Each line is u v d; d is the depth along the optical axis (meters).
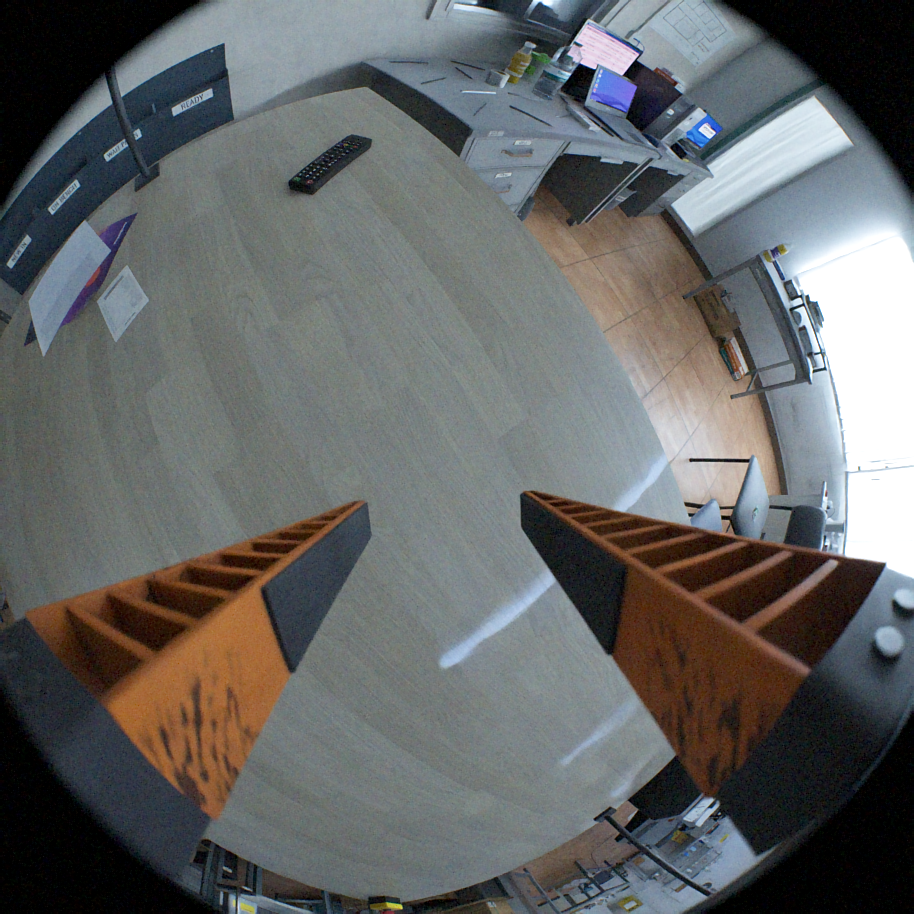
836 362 1.117
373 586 0.310
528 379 0.381
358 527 0.085
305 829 0.209
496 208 0.397
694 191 1.494
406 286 0.346
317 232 0.318
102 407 0.217
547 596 0.366
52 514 0.163
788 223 0.939
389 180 0.352
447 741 0.310
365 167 0.342
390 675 0.303
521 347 0.382
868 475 1.030
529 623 0.356
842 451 1.299
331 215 0.324
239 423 0.282
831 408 1.341
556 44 0.469
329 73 0.432
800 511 0.967
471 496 0.348
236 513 0.274
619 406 0.422
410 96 0.495
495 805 0.313
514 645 0.348
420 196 0.363
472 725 0.322
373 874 0.204
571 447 0.391
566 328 0.407
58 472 0.176
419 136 0.375
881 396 0.747
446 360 0.353
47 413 0.166
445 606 0.329
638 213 1.601
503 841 0.303
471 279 0.371
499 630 0.344
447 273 0.363
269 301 0.298
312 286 0.314
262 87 0.348
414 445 0.335
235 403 0.282
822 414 1.455
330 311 0.319
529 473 0.370
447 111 0.467
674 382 1.603
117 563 0.210
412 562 0.324
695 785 0.380
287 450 0.296
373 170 0.346
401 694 0.303
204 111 0.277
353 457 0.316
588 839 1.240
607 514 0.065
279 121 0.298
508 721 0.336
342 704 0.281
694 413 1.645
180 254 0.257
